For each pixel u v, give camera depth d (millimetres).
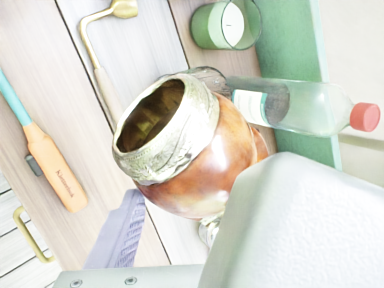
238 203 50
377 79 725
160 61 514
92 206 506
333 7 731
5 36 406
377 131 790
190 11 522
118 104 473
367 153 839
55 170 442
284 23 520
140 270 136
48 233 481
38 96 438
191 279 128
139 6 480
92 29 454
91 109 476
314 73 518
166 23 506
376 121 391
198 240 625
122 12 444
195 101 199
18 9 407
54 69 441
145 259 574
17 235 1303
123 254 173
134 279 130
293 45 526
